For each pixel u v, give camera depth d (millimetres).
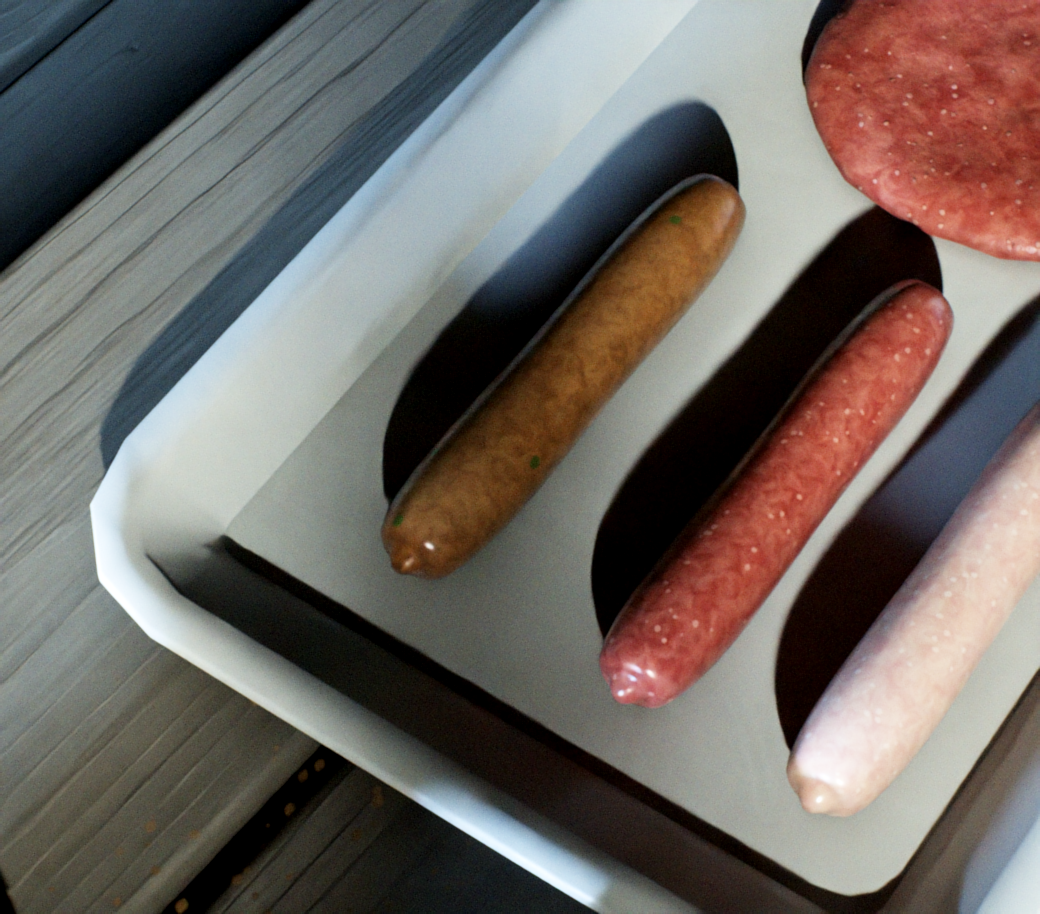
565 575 580
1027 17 653
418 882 546
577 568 581
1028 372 608
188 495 585
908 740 538
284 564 583
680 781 553
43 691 572
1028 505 565
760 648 570
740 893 532
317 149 653
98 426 609
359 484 594
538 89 647
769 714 561
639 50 661
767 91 656
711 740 558
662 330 603
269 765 562
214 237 639
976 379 607
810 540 584
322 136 656
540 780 546
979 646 552
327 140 655
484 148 637
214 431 593
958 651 547
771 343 613
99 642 578
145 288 631
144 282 632
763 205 636
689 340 614
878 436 584
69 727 567
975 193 624
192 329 624
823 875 540
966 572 555
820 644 570
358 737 548
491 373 610
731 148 646
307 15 678
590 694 564
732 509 564
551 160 644
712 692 564
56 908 544
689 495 591
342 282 614
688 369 610
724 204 615
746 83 657
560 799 543
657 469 595
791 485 568
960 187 625
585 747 557
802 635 571
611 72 656
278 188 647
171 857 550
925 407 603
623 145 647
